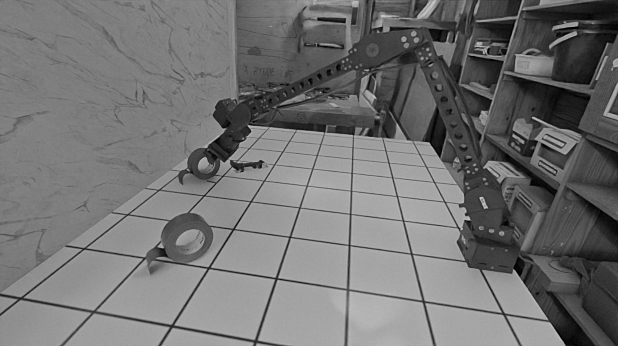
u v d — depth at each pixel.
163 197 0.906
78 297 0.564
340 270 0.664
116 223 0.777
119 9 0.769
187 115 1.152
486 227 0.665
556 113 1.674
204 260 0.670
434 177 1.137
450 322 0.556
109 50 0.752
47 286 0.584
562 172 1.177
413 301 0.596
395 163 1.243
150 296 0.574
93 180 0.748
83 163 0.714
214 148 0.961
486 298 0.612
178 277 0.621
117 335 0.500
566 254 1.248
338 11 2.155
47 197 0.635
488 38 2.082
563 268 1.179
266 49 2.312
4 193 0.552
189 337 0.503
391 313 0.567
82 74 0.684
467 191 0.669
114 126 0.796
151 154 0.962
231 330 0.518
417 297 0.605
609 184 1.116
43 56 0.594
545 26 1.545
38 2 0.574
